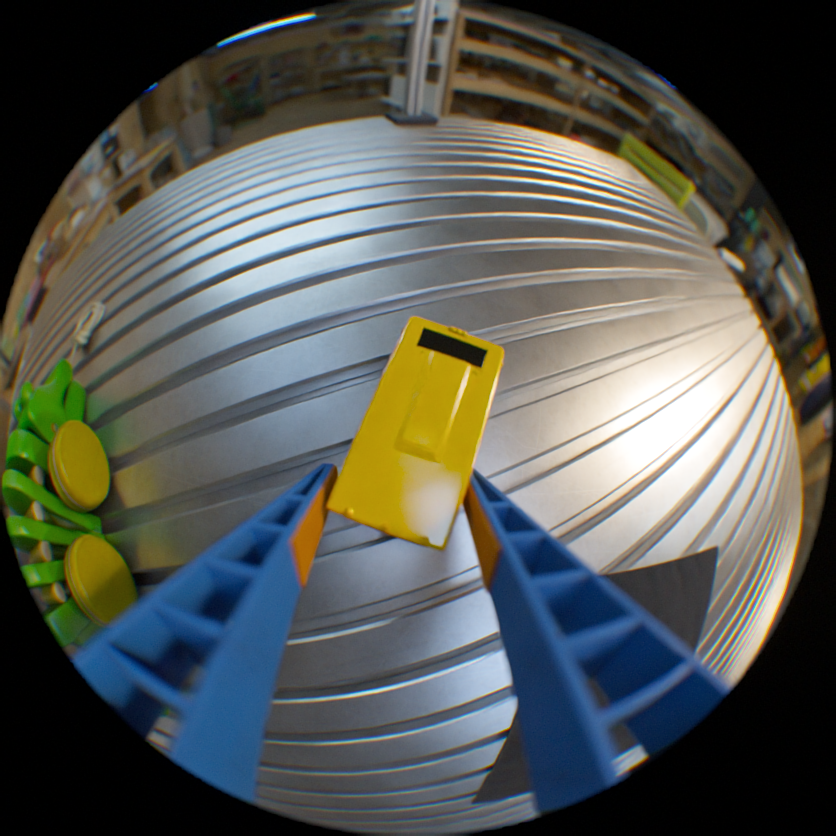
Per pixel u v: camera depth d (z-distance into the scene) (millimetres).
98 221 491
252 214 180
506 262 170
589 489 126
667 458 147
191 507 121
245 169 216
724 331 191
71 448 74
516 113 1179
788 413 185
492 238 178
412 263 163
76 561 50
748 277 871
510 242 181
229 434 123
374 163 212
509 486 137
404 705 88
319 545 122
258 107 2466
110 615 54
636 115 859
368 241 168
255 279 154
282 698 85
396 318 149
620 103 791
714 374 164
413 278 159
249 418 139
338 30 1615
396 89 1201
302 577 61
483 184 208
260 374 134
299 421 128
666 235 241
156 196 215
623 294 175
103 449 105
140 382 128
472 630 103
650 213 259
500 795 50
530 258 174
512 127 317
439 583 120
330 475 94
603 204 231
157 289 152
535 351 149
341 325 159
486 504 78
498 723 84
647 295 180
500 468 127
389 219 178
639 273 197
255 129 2349
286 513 76
